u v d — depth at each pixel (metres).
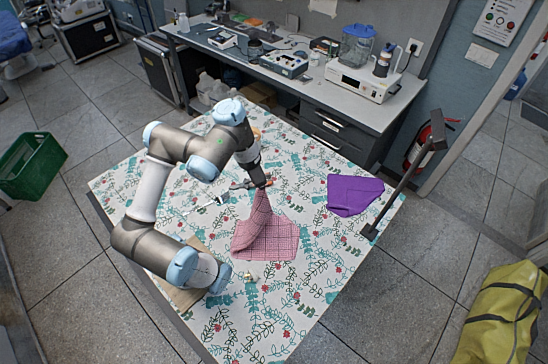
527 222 1.811
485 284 1.429
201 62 2.364
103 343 1.215
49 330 1.214
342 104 1.183
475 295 1.450
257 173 0.582
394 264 1.594
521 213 1.868
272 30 1.580
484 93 1.237
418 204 1.907
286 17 1.720
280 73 1.320
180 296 0.759
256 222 0.785
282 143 1.236
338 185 1.080
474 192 2.001
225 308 0.754
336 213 0.990
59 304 1.317
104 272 1.476
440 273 1.552
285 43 1.611
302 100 1.352
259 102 2.197
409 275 1.546
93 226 1.678
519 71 1.054
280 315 0.747
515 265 1.348
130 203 0.983
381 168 2.082
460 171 2.152
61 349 1.160
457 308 1.403
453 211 1.871
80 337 1.217
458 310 1.394
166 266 0.411
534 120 2.804
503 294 1.205
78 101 2.671
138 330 1.281
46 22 4.846
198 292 0.771
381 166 2.014
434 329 1.329
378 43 1.458
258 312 0.751
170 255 0.419
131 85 2.881
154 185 0.460
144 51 2.228
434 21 1.175
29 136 1.908
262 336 0.707
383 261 1.607
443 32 1.161
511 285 1.213
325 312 1.400
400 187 0.694
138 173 1.085
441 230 1.761
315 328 1.343
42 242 1.564
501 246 1.675
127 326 1.288
